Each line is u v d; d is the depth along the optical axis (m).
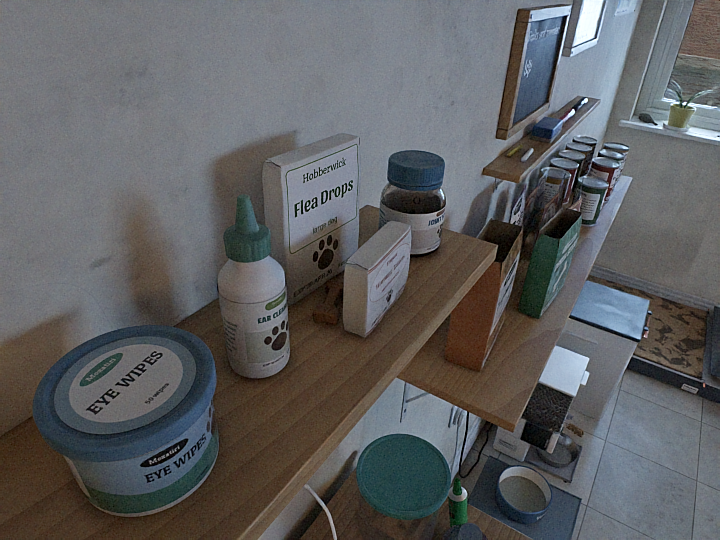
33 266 0.267
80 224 0.283
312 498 0.719
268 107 0.383
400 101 0.558
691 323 2.382
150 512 0.242
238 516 0.246
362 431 0.808
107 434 0.213
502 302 0.763
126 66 0.275
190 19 0.300
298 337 0.366
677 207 2.409
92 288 0.303
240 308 0.293
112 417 0.221
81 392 0.233
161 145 0.312
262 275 0.292
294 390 0.320
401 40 0.517
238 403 0.309
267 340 0.310
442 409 1.270
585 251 1.126
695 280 2.508
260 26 0.349
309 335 0.368
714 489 1.697
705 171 2.273
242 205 0.276
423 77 0.586
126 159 0.295
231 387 0.321
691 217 2.392
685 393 2.099
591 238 1.182
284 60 0.381
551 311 0.923
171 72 0.301
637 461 1.796
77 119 0.262
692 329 2.341
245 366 0.319
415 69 0.563
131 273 0.324
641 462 1.793
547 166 1.416
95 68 0.261
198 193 0.352
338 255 0.428
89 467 0.219
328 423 0.299
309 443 0.286
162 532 0.237
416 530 0.658
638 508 1.633
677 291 2.575
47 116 0.248
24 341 0.276
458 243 0.497
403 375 0.775
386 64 0.507
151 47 0.284
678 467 1.775
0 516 0.238
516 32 0.803
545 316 0.910
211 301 0.400
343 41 0.435
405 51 0.531
